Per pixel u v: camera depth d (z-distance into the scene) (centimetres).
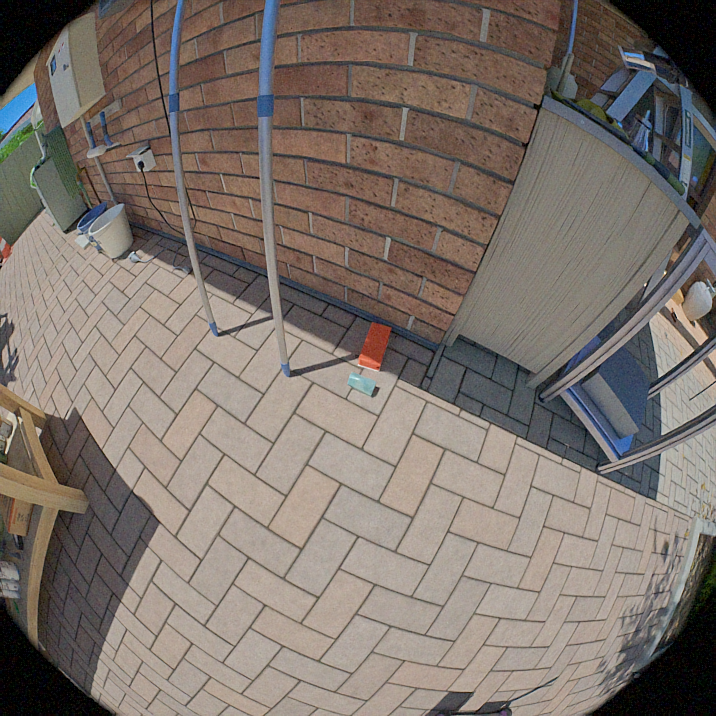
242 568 59.7
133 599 44.9
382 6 19.4
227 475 73.4
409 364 93.2
